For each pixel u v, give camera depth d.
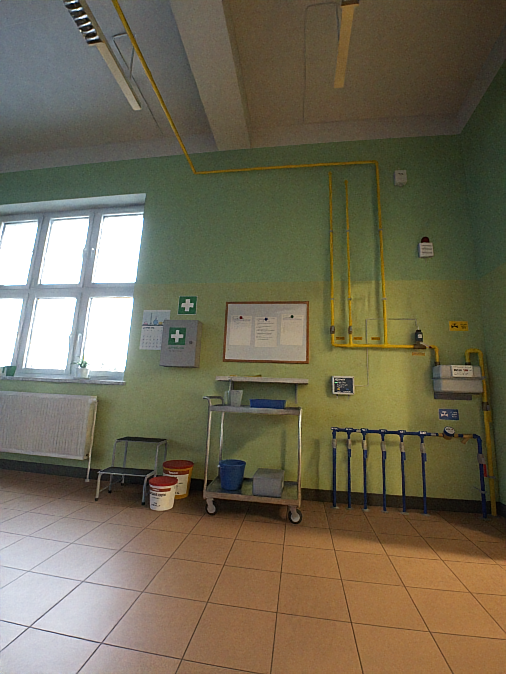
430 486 2.493
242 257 3.146
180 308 3.133
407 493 2.508
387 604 1.299
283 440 2.739
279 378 2.582
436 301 2.774
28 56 2.706
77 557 1.564
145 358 3.089
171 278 3.221
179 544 1.764
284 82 2.898
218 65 2.513
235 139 3.279
